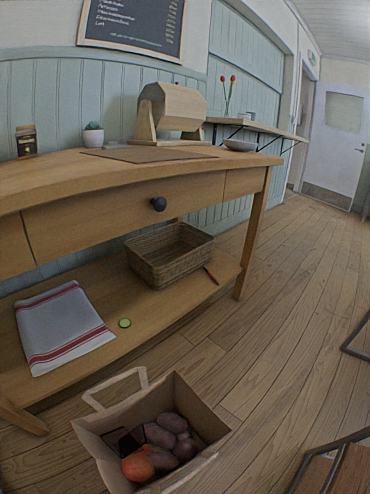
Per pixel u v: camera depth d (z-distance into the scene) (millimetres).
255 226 859
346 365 669
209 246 926
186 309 724
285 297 1099
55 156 485
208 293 806
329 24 1283
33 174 273
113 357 522
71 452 344
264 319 956
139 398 350
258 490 281
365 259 1502
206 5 735
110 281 818
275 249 1577
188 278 880
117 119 783
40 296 666
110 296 743
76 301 683
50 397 500
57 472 261
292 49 1551
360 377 595
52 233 286
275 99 1932
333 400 535
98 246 968
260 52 1411
